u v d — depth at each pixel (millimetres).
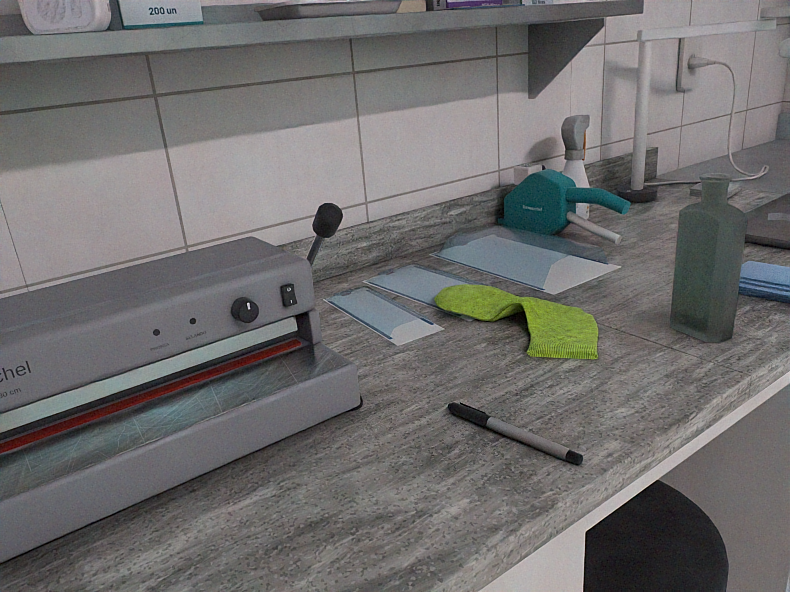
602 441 565
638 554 885
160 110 821
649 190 1296
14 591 456
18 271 772
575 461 534
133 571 465
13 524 461
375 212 1060
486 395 652
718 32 1200
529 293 894
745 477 1015
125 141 806
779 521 989
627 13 1012
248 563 463
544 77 1154
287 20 692
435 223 1121
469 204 1157
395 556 458
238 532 494
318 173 979
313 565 457
